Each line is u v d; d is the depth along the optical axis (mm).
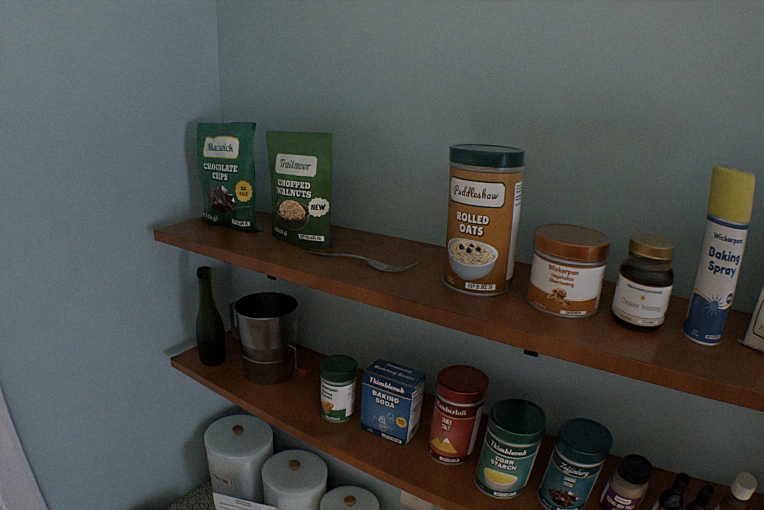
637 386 562
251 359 895
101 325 920
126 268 943
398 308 575
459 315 518
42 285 813
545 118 588
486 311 518
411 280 622
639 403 562
